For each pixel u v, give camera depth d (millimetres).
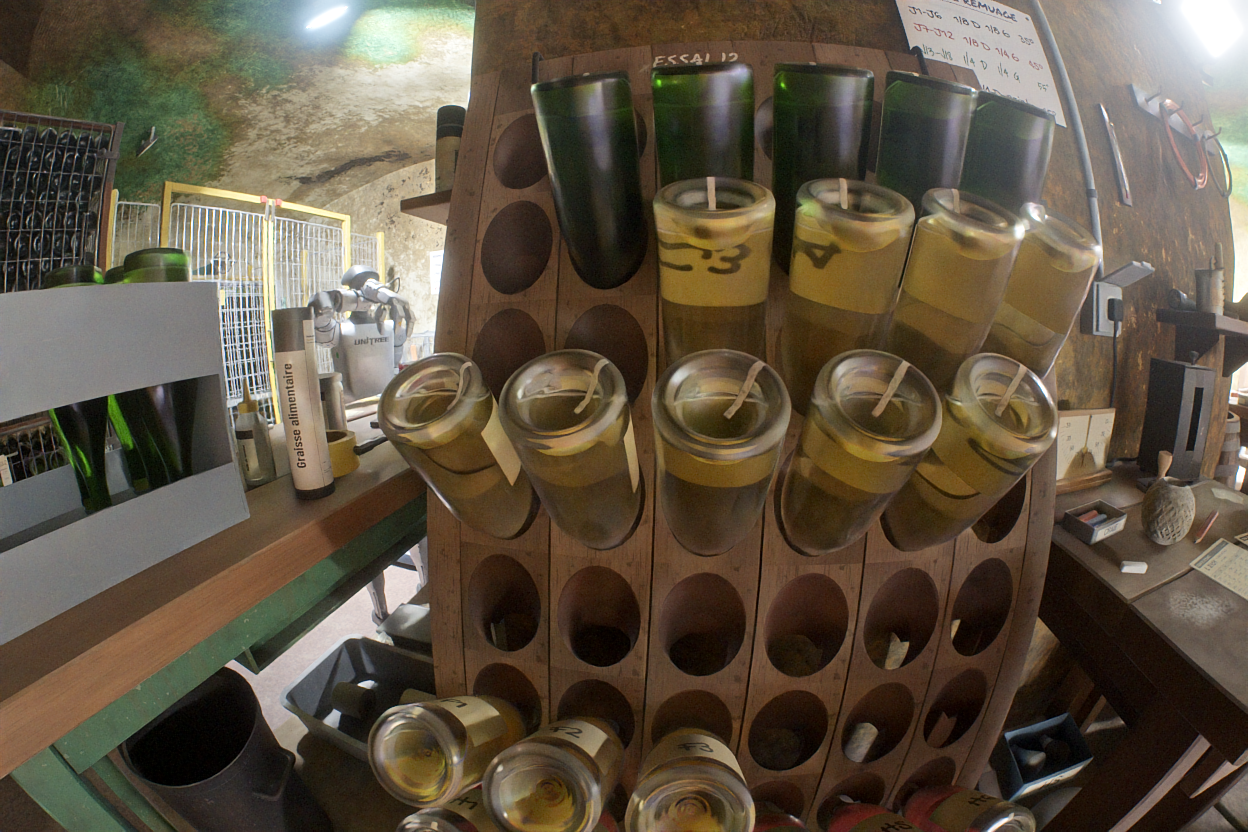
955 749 286
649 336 420
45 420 617
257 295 2732
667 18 557
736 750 363
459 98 2551
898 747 308
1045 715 467
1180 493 175
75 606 150
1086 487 388
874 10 472
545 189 463
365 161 3577
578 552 412
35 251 532
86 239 758
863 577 350
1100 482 381
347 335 1233
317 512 422
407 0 1342
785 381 413
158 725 310
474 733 272
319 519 410
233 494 372
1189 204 295
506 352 474
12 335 117
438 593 439
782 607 378
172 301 297
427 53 1883
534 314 448
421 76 2164
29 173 420
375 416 925
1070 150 415
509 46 620
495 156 486
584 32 590
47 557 135
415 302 4115
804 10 504
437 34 1691
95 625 147
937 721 480
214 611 259
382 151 3445
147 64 1097
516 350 472
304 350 440
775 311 396
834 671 342
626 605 411
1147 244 379
